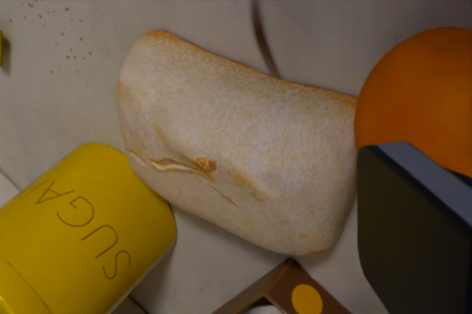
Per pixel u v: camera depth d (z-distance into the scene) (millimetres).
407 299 77
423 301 71
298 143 245
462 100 175
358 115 205
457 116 175
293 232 271
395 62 192
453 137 177
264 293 319
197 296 414
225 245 367
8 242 305
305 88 267
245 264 366
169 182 291
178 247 394
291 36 263
